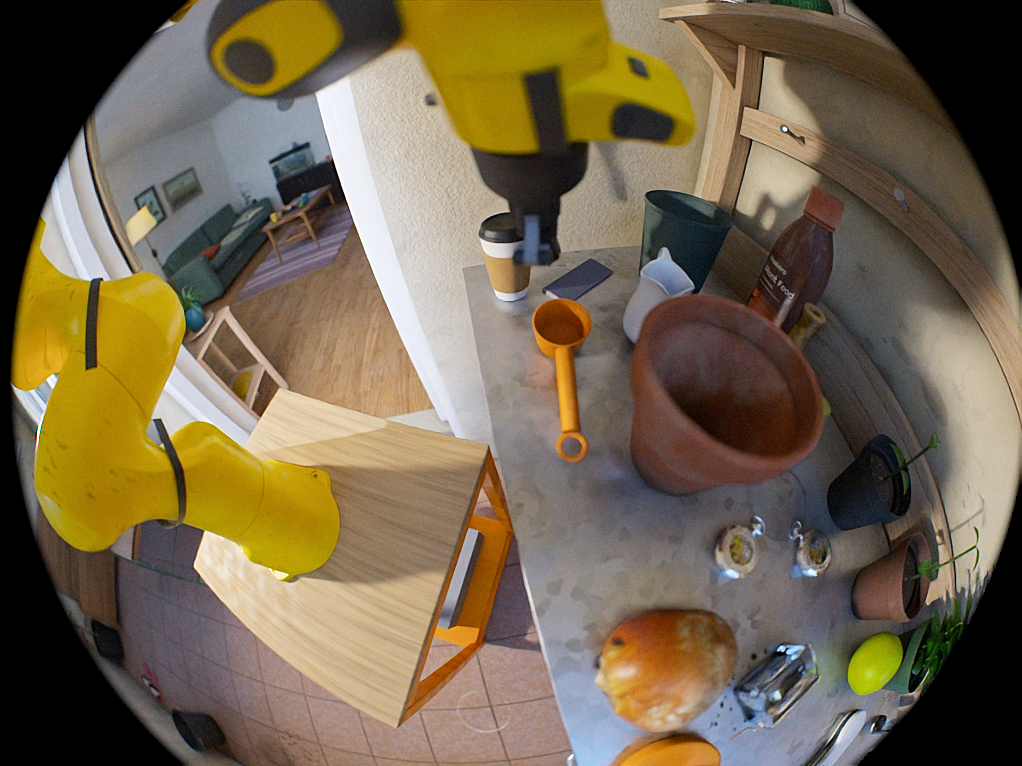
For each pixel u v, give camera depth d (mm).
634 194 461
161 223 1574
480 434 998
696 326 216
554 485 249
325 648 245
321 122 2820
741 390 217
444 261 501
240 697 422
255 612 255
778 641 135
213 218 2400
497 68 71
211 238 2430
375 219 489
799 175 235
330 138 407
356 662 240
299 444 433
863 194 139
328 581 304
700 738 93
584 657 163
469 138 117
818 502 203
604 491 243
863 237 178
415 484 392
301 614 269
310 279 2200
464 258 506
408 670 241
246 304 2139
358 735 480
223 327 1968
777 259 239
